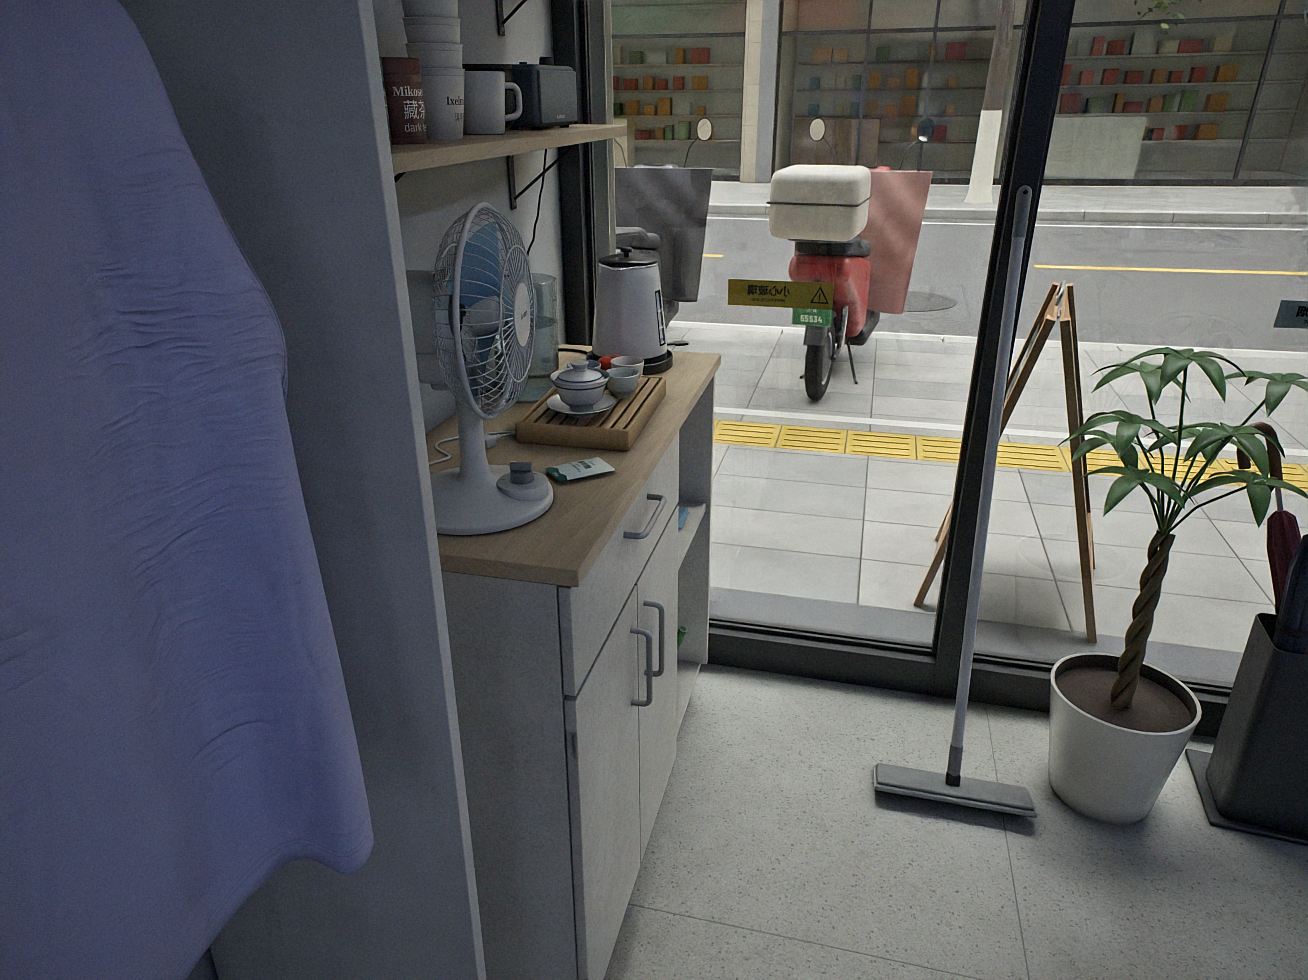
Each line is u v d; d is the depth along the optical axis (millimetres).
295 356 713
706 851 1821
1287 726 1774
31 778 475
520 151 1266
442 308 1089
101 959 529
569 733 1170
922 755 2083
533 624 1108
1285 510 1762
